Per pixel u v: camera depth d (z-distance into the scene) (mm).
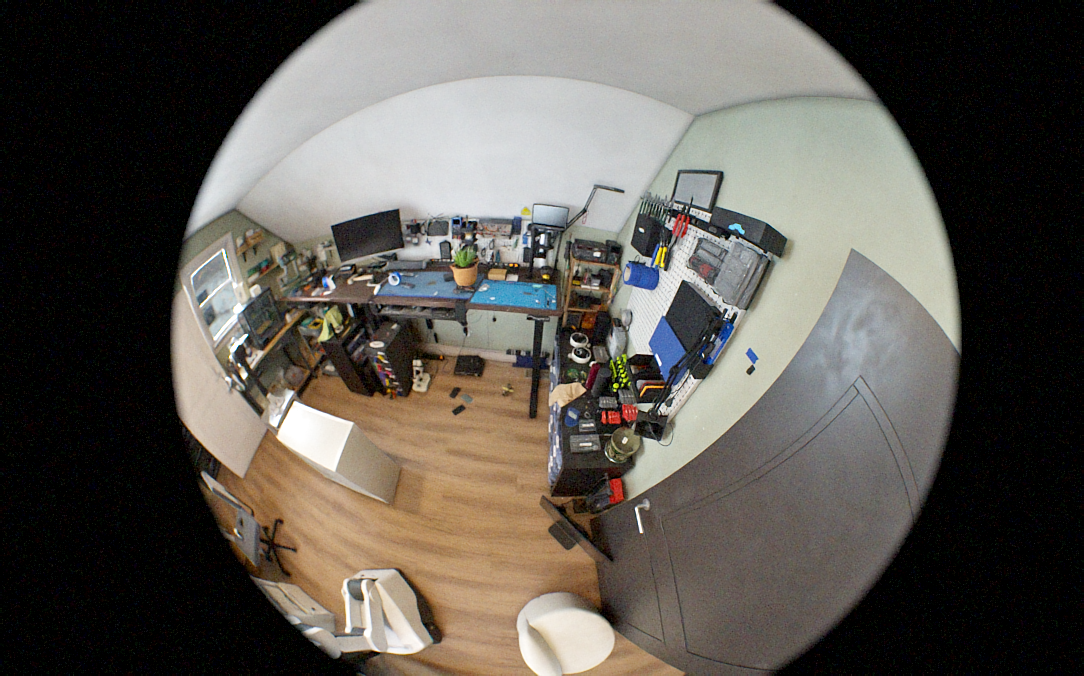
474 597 731
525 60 362
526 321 2287
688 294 718
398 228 1271
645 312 1167
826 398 194
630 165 1006
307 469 900
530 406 2131
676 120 631
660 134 743
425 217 1518
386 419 1672
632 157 942
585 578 977
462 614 587
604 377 1300
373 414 1660
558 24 169
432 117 618
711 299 651
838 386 173
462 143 844
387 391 1854
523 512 1357
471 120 699
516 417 2039
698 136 604
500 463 1651
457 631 449
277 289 1152
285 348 1360
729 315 564
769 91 163
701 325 637
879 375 92
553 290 1555
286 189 515
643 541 653
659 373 959
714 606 202
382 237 1241
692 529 437
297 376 1329
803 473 199
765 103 221
